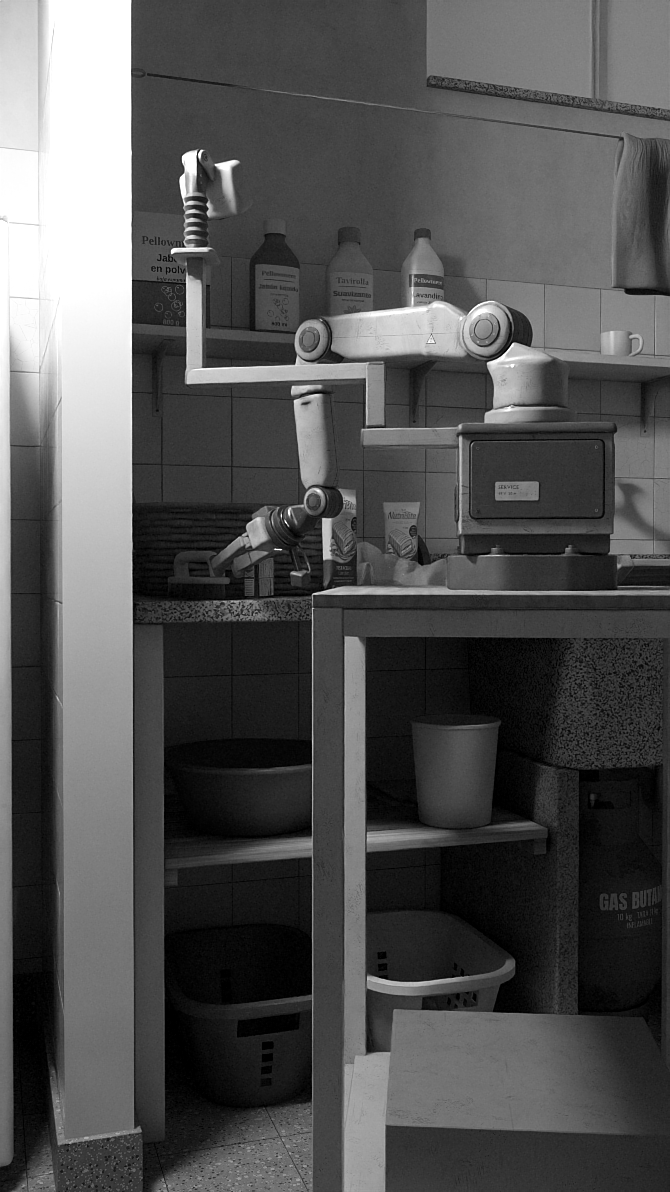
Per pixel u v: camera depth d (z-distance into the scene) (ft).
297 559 5.729
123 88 5.284
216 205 5.108
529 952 6.924
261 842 6.270
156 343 7.236
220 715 7.815
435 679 8.306
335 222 8.009
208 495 7.763
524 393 4.773
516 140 8.432
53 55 5.726
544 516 4.638
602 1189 4.386
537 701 6.859
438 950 7.618
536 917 6.833
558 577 4.572
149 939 5.850
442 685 8.324
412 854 8.273
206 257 4.999
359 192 8.060
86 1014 5.305
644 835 8.876
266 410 7.878
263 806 6.308
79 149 5.227
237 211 5.086
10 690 5.384
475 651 7.703
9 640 5.372
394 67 8.125
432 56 8.852
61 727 5.376
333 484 5.556
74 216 5.225
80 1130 5.305
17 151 7.338
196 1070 6.362
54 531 5.840
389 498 8.171
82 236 5.238
